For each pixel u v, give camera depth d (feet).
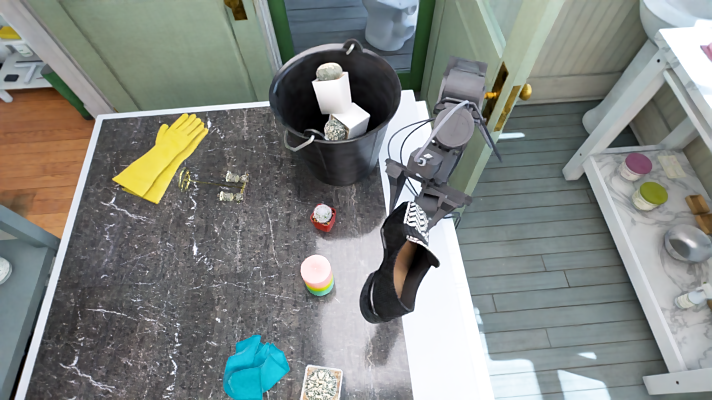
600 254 6.439
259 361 2.802
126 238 3.348
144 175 3.592
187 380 2.814
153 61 5.800
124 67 5.851
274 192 3.560
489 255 6.438
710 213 5.810
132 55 5.678
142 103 6.517
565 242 6.542
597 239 6.565
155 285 3.150
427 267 2.141
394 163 2.374
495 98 4.074
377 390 2.778
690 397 5.427
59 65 5.899
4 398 2.861
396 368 2.846
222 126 3.929
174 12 5.149
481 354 2.905
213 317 3.027
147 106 6.586
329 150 2.919
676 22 5.141
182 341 2.943
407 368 2.846
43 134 7.687
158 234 3.365
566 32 6.632
